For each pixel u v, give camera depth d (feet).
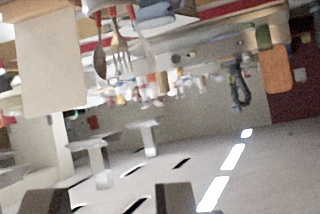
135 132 41.463
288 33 9.885
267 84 10.658
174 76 20.810
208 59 10.599
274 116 36.760
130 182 23.524
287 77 10.289
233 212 14.072
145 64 11.189
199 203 16.170
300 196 14.267
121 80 11.233
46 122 29.502
